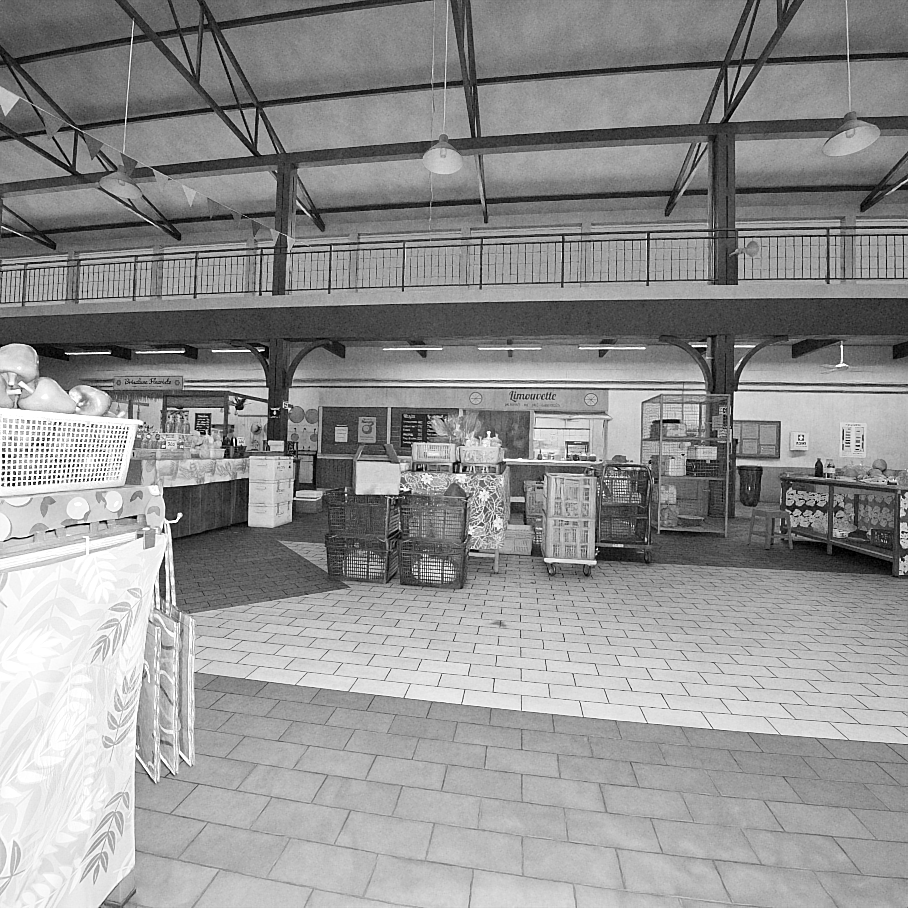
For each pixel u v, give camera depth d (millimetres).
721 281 7996
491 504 3870
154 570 1004
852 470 5180
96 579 859
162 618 1179
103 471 931
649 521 4321
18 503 733
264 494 5784
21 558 733
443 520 3440
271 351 9272
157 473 4441
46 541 783
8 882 698
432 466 4621
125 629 929
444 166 5764
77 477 875
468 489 3913
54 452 822
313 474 12339
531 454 9697
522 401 9726
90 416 875
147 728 1125
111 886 922
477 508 3881
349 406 10304
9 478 816
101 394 901
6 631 699
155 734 1095
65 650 789
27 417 765
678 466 6257
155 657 1094
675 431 6128
